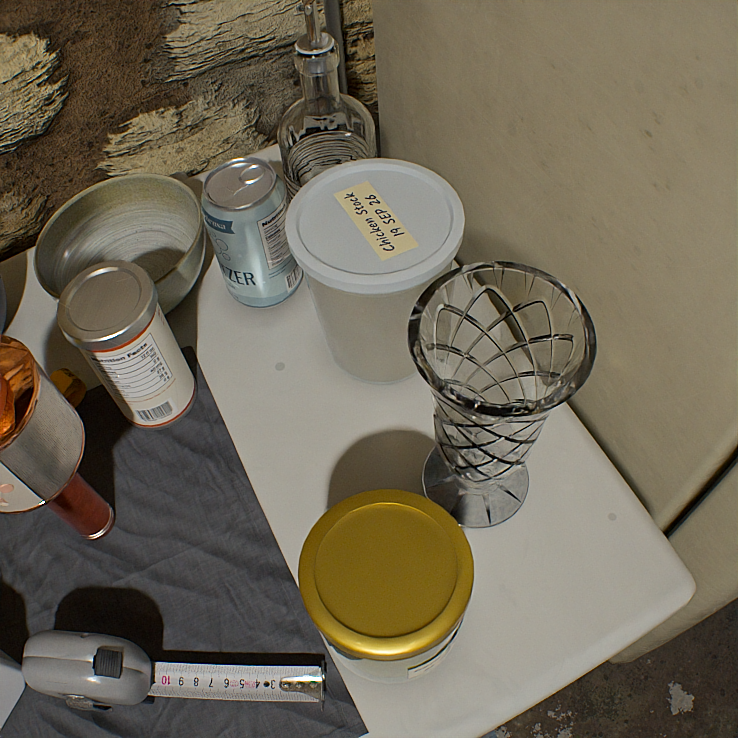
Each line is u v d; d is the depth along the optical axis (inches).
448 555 13.75
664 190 17.83
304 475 19.90
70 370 22.41
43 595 18.21
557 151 21.74
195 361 22.22
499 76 22.69
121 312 17.23
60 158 30.64
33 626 17.71
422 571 13.62
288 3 29.34
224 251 20.66
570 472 19.41
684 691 45.13
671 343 20.58
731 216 15.86
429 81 27.53
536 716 45.39
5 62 24.79
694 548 23.91
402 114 31.51
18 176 29.93
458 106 26.35
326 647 17.20
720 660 46.02
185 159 33.66
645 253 19.91
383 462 19.97
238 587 18.18
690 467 22.26
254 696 16.03
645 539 18.15
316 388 21.44
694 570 24.47
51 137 29.58
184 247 24.10
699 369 19.76
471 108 25.51
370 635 12.98
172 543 18.94
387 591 13.44
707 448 20.91
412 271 16.53
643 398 23.40
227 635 17.48
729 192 15.55
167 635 17.53
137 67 29.20
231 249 20.41
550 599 17.50
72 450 14.93
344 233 17.55
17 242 32.04
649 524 18.44
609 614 17.14
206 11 27.87
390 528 14.15
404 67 28.98
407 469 19.81
